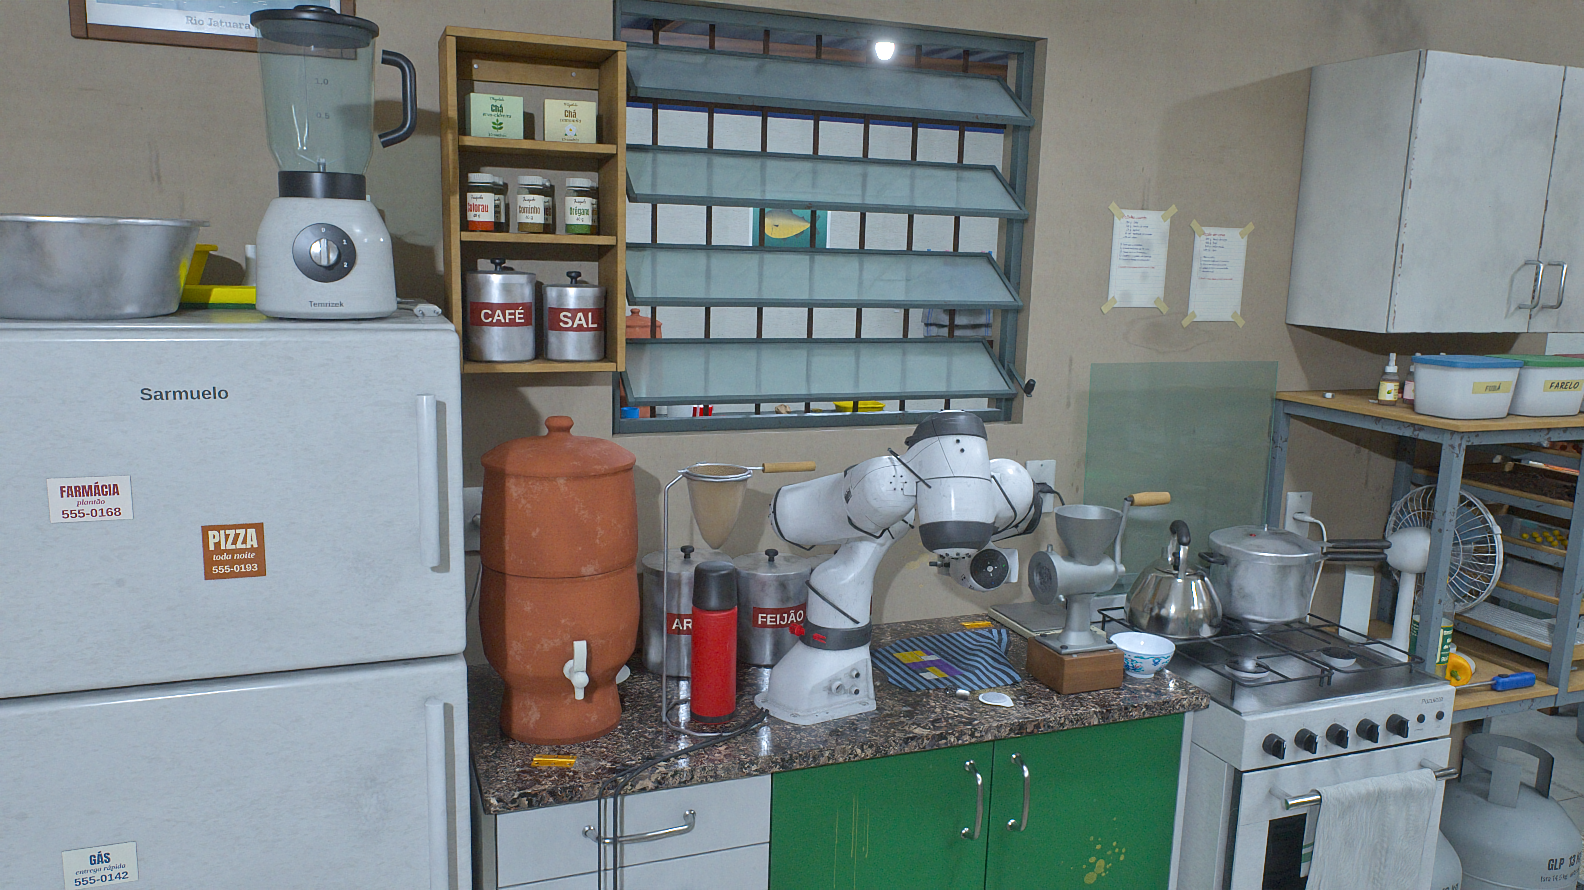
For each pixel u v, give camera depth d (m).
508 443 1.803
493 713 1.920
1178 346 2.594
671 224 5.311
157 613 1.316
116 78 1.773
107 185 1.794
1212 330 2.621
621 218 1.927
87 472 1.265
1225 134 2.539
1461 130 2.386
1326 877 2.088
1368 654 2.394
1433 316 2.451
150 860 1.360
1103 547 2.074
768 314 5.560
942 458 1.664
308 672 1.404
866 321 5.755
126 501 1.283
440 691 1.450
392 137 1.462
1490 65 2.384
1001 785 2.017
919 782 1.953
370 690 1.418
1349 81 2.494
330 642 1.391
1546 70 2.443
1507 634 2.659
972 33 2.312
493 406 2.068
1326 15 2.581
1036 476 2.506
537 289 2.059
